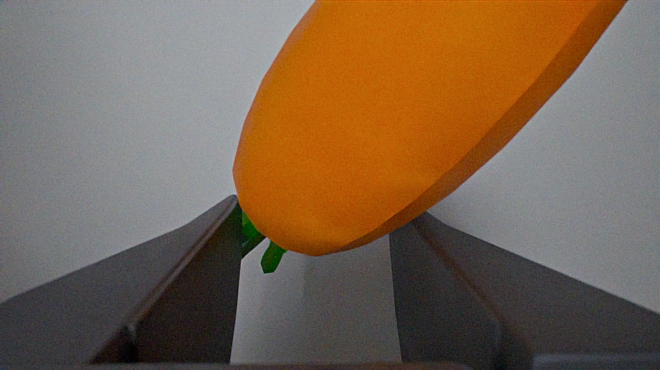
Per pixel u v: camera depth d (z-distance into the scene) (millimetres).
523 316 67
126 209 274
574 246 249
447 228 104
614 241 248
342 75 84
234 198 129
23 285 268
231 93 286
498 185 260
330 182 94
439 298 90
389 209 98
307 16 95
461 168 91
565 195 256
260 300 255
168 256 88
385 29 78
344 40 82
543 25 72
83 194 278
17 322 65
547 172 260
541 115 268
